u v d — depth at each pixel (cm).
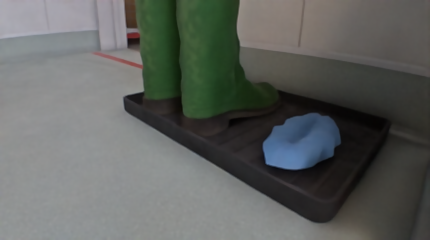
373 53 49.1
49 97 65.9
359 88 52.8
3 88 74.0
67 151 39.9
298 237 25.3
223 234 25.6
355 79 53.0
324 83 58.4
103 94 69.0
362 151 41.2
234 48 43.9
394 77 47.2
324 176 34.3
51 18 126.9
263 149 38.8
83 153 39.6
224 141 43.3
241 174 33.3
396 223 26.6
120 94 69.3
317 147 37.4
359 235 25.3
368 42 49.3
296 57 61.8
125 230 25.6
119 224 26.3
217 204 29.8
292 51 61.9
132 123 51.2
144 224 26.5
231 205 29.7
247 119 52.8
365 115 50.5
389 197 30.9
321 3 54.0
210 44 38.7
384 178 34.9
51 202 28.6
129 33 170.3
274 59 66.5
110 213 27.7
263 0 64.4
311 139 39.0
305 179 33.8
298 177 34.2
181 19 37.8
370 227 26.3
